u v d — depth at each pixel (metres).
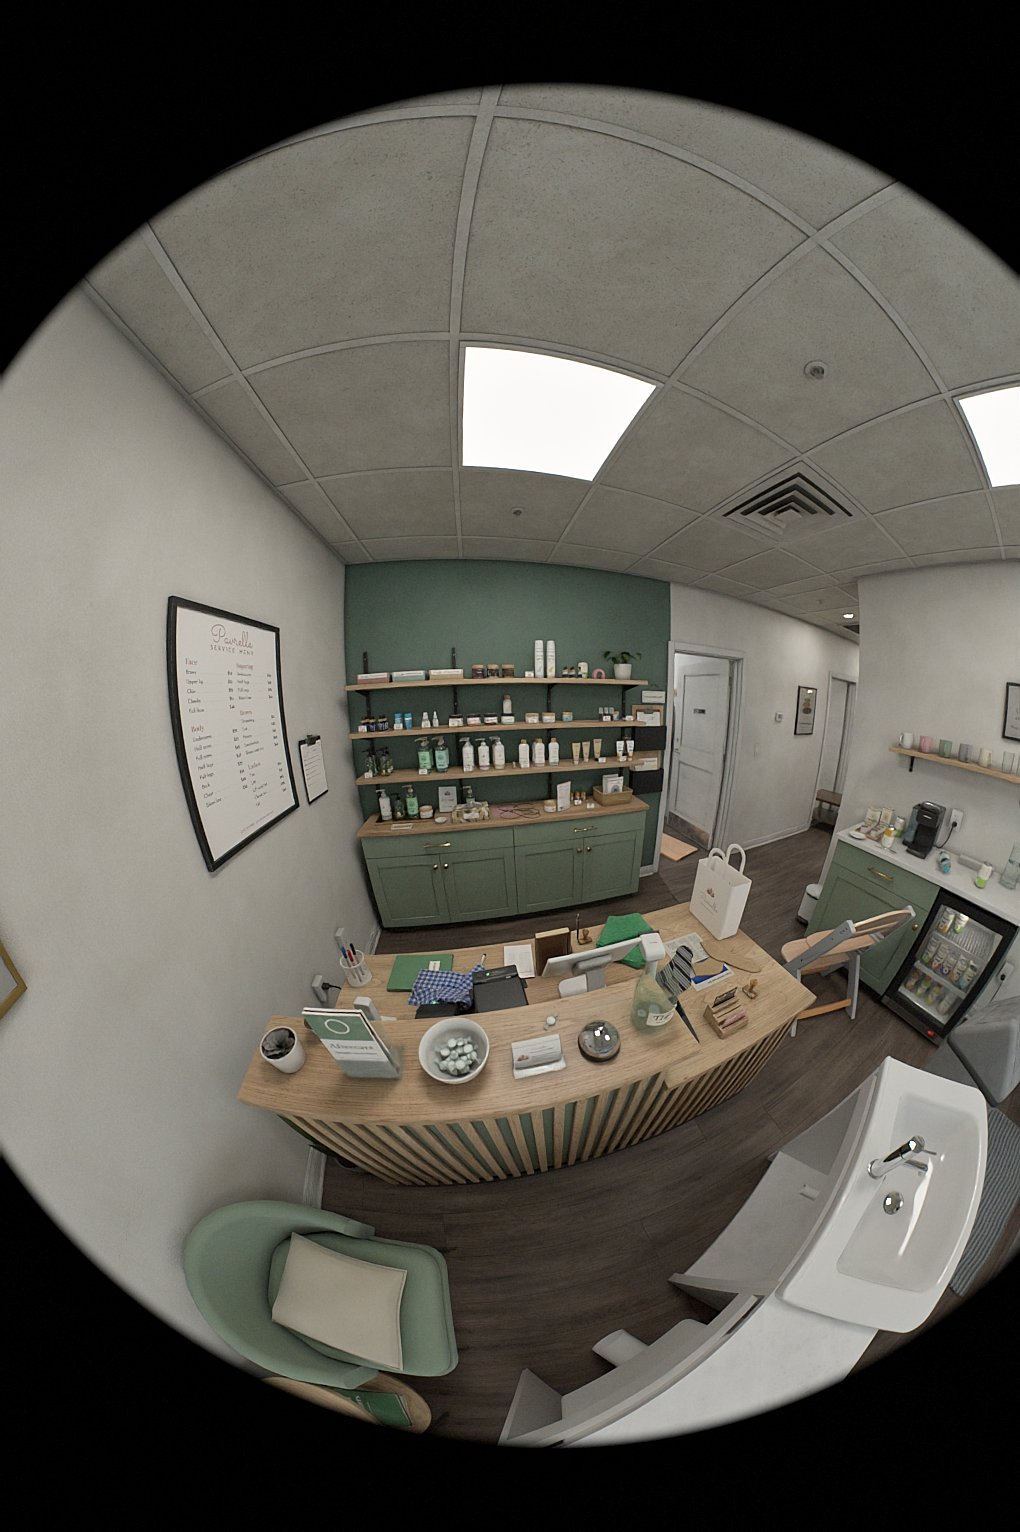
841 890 1.385
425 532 1.400
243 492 0.573
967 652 0.793
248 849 0.799
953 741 0.957
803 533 1.122
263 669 0.911
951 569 0.746
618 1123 0.572
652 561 1.841
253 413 0.347
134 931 0.283
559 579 1.983
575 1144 0.536
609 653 2.168
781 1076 0.850
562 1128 0.473
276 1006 0.720
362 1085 0.344
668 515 1.257
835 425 0.427
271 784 0.971
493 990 0.707
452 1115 0.326
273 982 0.754
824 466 0.630
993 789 0.708
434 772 1.900
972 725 0.828
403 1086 0.362
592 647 2.153
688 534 1.420
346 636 1.714
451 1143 0.403
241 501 0.582
